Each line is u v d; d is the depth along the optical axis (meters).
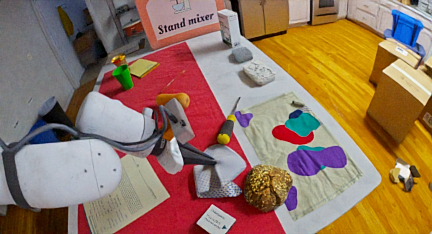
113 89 0.874
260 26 2.704
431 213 0.622
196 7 1.004
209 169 0.467
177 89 0.761
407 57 1.258
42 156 0.133
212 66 0.840
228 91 0.697
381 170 1.108
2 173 0.100
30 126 1.607
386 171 1.084
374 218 0.873
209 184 0.436
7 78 1.255
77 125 0.224
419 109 0.900
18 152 0.119
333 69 2.125
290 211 0.365
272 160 0.470
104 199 0.448
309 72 2.152
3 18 1.068
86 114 0.222
